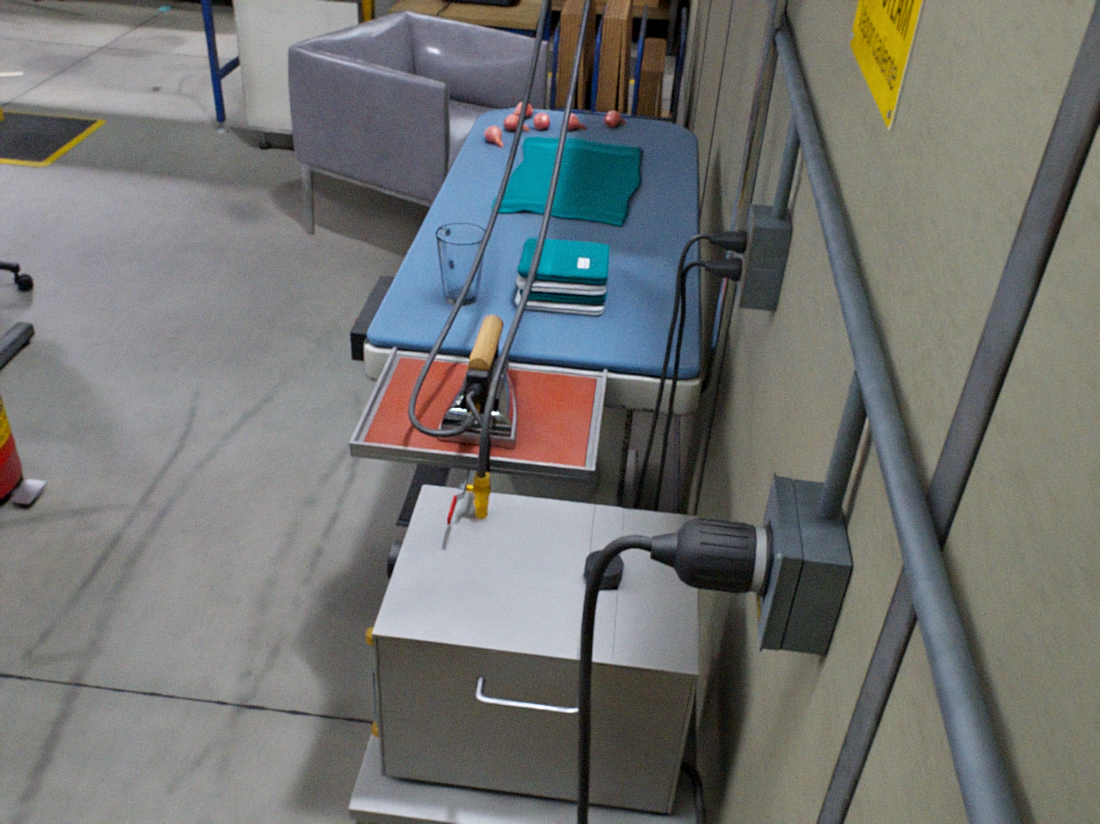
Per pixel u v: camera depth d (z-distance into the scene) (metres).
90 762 2.076
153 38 6.109
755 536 0.844
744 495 1.449
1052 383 0.468
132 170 4.508
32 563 2.522
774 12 1.440
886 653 0.669
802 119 1.151
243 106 5.246
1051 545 0.451
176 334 3.421
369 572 2.556
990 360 0.540
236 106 5.241
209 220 4.142
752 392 1.484
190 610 2.423
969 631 0.536
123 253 3.871
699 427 2.314
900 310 0.738
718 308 1.713
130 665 2.281
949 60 0.687
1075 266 0.458
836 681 0.806
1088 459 0.425
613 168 2.409
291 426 3.036
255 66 4.534
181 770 2.071
